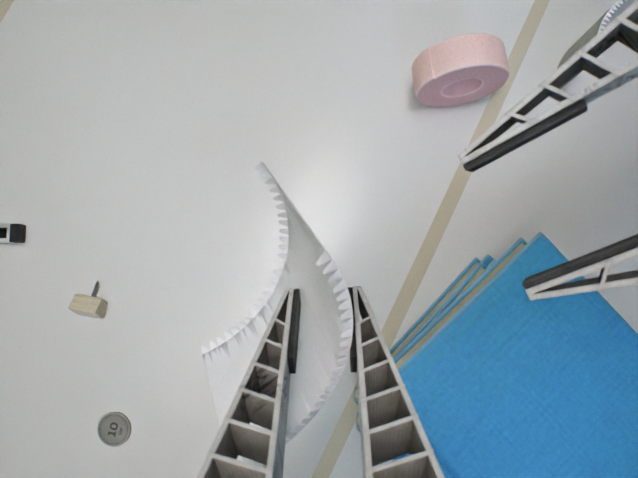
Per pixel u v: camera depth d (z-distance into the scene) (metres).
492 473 0.253
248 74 0.375
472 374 0.260
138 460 0.339
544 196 0.364
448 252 0.358
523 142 0.115
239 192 0.363
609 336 0.262
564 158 0.368
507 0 0.384
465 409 0.257
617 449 0.255
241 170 0.366
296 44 0.379
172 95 0.373
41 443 0.340
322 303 0.153
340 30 0.380
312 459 0.339
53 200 0.362
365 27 0.381
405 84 0.375
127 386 0.345
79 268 0.356
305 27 0.381
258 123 0.370
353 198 0.363
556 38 0.380
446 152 0.368
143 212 0.361
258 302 0.353
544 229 0.361
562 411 0.257
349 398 0.345
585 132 0.371
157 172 0.365
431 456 0.102
